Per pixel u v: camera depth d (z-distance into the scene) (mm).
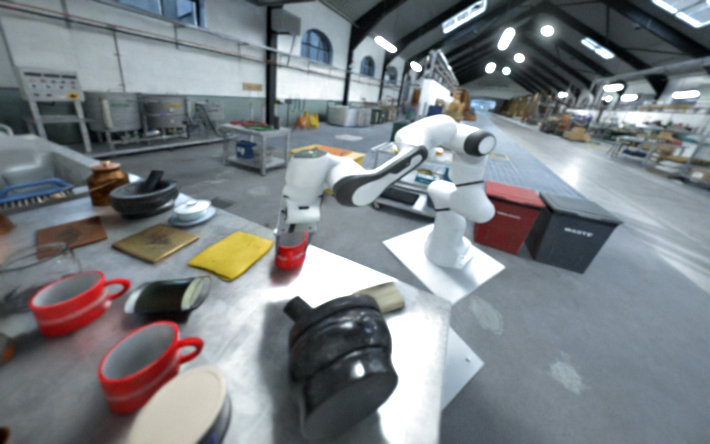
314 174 457
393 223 2047
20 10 2498
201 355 376
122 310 437
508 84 40861
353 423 299
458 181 736
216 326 423
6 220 612
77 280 430
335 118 7675
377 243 1746
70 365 349
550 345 1096
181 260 571
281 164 3378
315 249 654
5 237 595
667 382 983
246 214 1982
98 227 650
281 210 474
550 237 1612
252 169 3070
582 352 1076
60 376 335
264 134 2686
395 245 904
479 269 813
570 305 1336
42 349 365
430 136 565
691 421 861
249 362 373
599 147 8462
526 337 1124
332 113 7726
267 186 2582
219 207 2067
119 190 723
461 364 973
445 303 515
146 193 762
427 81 4120
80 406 307
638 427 831
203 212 733
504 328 1160
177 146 3821
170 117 3603
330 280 550
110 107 2993
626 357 1072
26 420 291
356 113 7573
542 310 1285
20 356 354
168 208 777
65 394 317
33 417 294
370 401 298
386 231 1914
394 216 2171
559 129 11334
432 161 1901
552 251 1630
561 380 956
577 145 8474
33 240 593
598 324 1229
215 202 2152
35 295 381
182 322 425
